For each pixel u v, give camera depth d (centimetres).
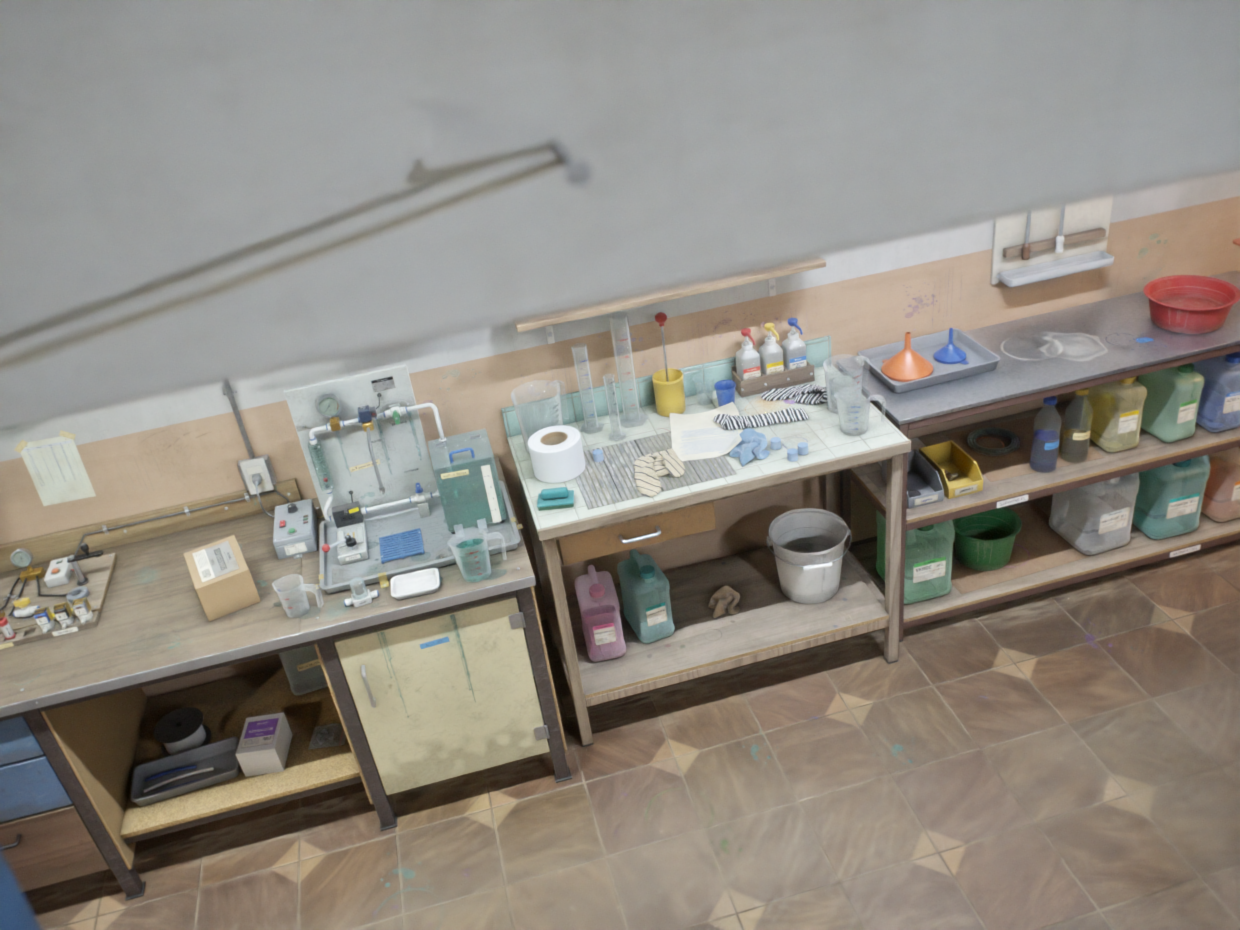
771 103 23.9
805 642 337.2
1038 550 376.6
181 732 321.5
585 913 285.0
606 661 337.9
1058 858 281.5
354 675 287.7
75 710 289.7
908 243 337.8
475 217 23.5
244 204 22.2
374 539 306.0
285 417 316.3
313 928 291.3
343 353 24.5
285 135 21.8
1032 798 298.7
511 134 22.9
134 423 306.1
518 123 22.8
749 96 23.7
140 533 320.1
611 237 24.5
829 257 333.6
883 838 293.6
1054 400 333.9
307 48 21.1
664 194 24.3
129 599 295.7
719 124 23.8
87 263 22.1
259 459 316.2
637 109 23.2
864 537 393.7
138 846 323.7
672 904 284.0
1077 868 278.3
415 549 296.6
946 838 291.1
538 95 22.6
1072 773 304.4
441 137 22.5
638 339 331.6
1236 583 363.6
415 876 301.9
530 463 320.4
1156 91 26.0
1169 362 327.9
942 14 23.8
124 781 312.6
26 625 288.5
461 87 22.1
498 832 311.7
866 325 349.0
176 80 20.8
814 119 24.3
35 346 22.6
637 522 301.3
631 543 304.4
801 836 297.5
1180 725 314.3
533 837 308.6
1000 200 26.5
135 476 314.1
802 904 279.2
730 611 349.3
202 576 280.9
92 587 300.4
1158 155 26.9
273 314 23.5
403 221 22.0
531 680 303.4
